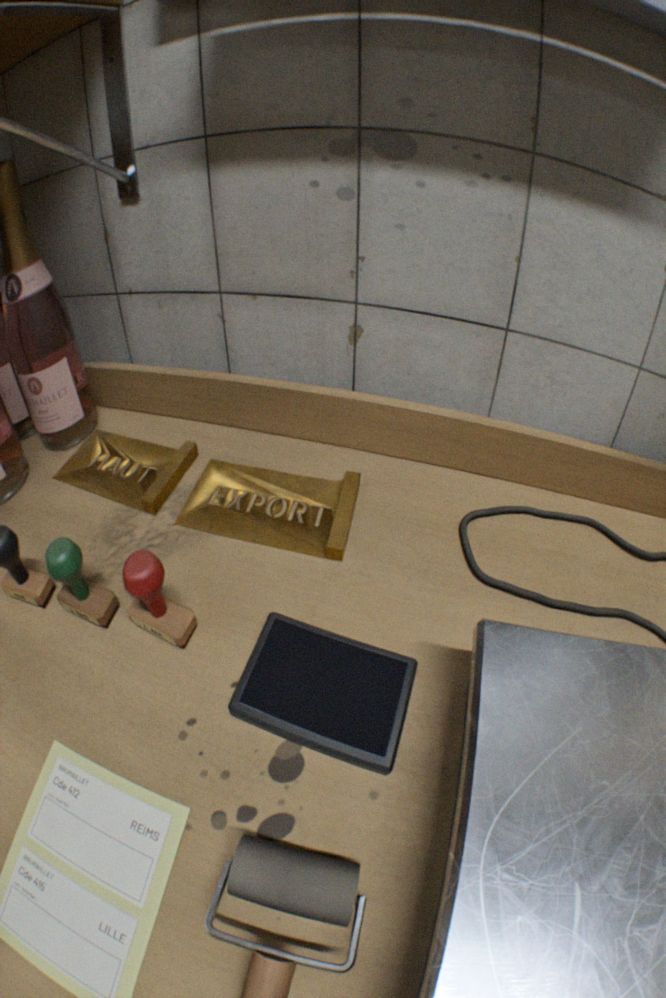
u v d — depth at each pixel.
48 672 0.292
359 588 0.350
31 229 0.435
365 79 0.269
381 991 0.153
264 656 0.294
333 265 0.384
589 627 0.309
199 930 0.179
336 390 0.440
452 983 0.112
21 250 0.352
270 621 0.317
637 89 0.189
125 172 0.364
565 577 0.346
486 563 0.362
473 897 0.139
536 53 0.210
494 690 0.210
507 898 0.136
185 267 0.426
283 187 0.349
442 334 0.393
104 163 0.328
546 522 0.391
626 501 0.392
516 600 0.334
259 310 0.436
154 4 0.246
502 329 0.369
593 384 0.365
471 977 0.112
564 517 0.388
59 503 0.424
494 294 0.352
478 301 0.362
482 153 0.280
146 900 0.187
